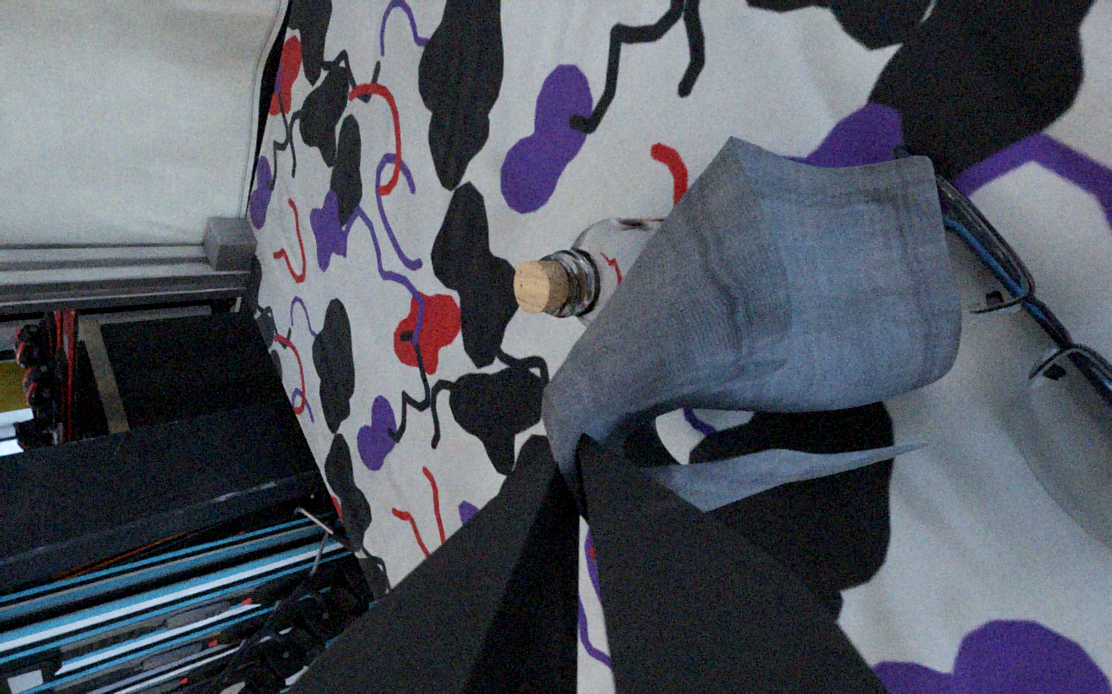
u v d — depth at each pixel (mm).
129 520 538
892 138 188
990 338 177
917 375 169
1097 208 156
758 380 140
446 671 56
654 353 99
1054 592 174
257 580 667
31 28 416
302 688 58
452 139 347
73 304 535
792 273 150
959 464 187
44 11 412
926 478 194
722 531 66
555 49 282
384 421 455
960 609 192
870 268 167
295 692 57
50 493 521
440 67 346
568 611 91
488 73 317
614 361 98
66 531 510
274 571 682
